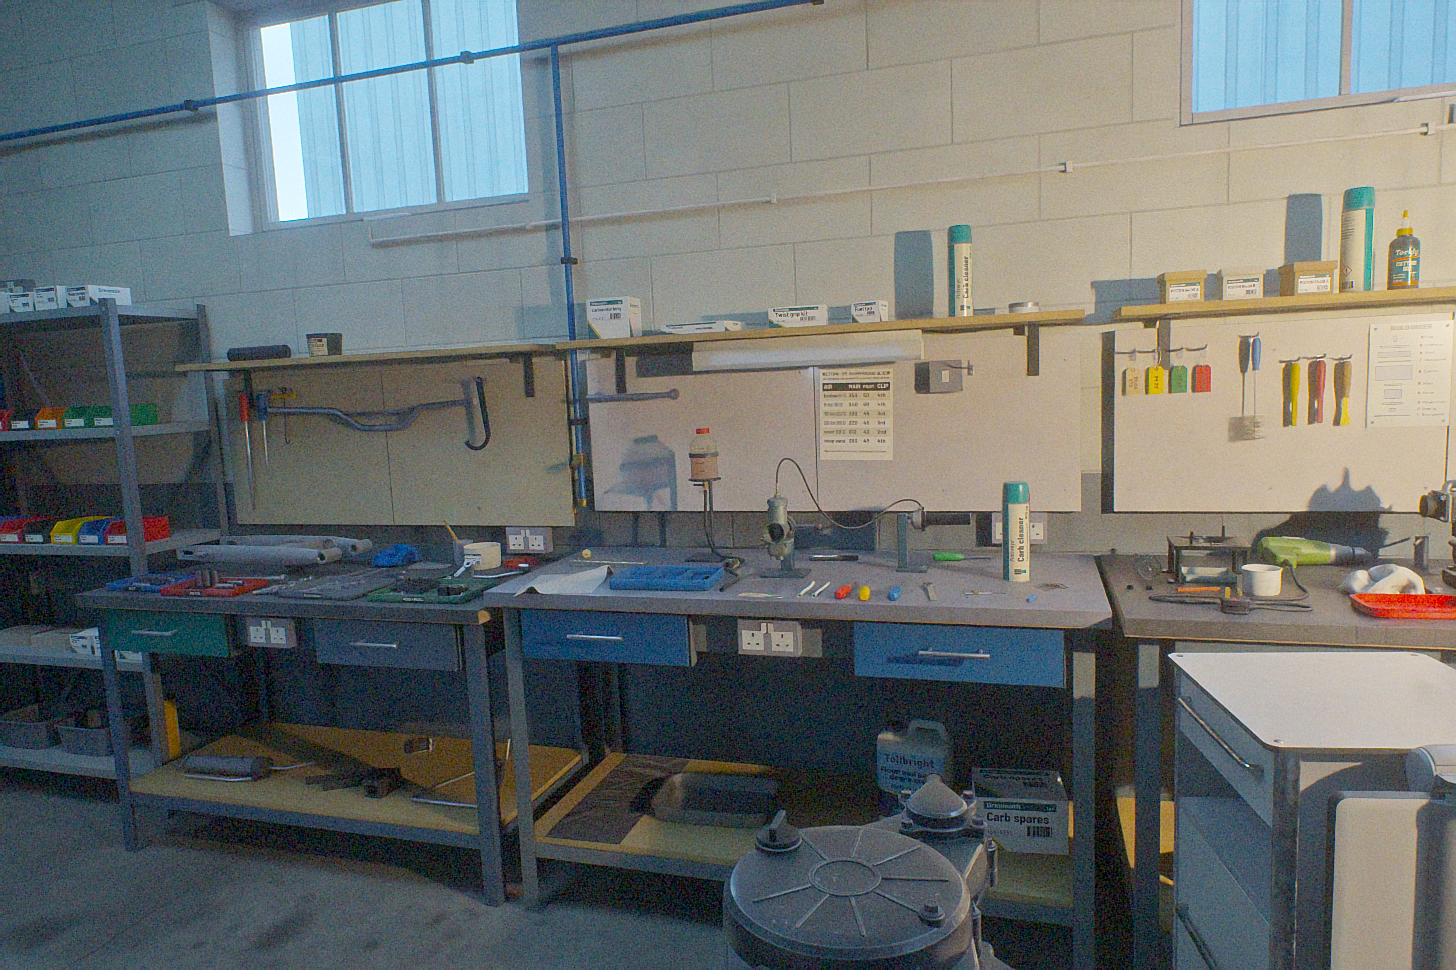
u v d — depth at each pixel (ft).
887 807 8.195
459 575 9.638
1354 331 7.574
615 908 8.453
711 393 9.322
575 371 9.720
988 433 8.552
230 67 11.049
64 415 10.584
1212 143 7.814
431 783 9.576
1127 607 6.576
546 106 9.599
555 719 10.492
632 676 10.125
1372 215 7.102
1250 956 4.794
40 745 11.654
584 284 9.718
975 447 8.603
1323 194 7.618
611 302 9.039
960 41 8.313
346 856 9.631
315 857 9.640
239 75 11.174
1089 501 8.467
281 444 11.041
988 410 8.527
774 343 8.609
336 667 11.353
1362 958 4.118
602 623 7.786
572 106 9.512
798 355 8.541
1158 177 7.968
